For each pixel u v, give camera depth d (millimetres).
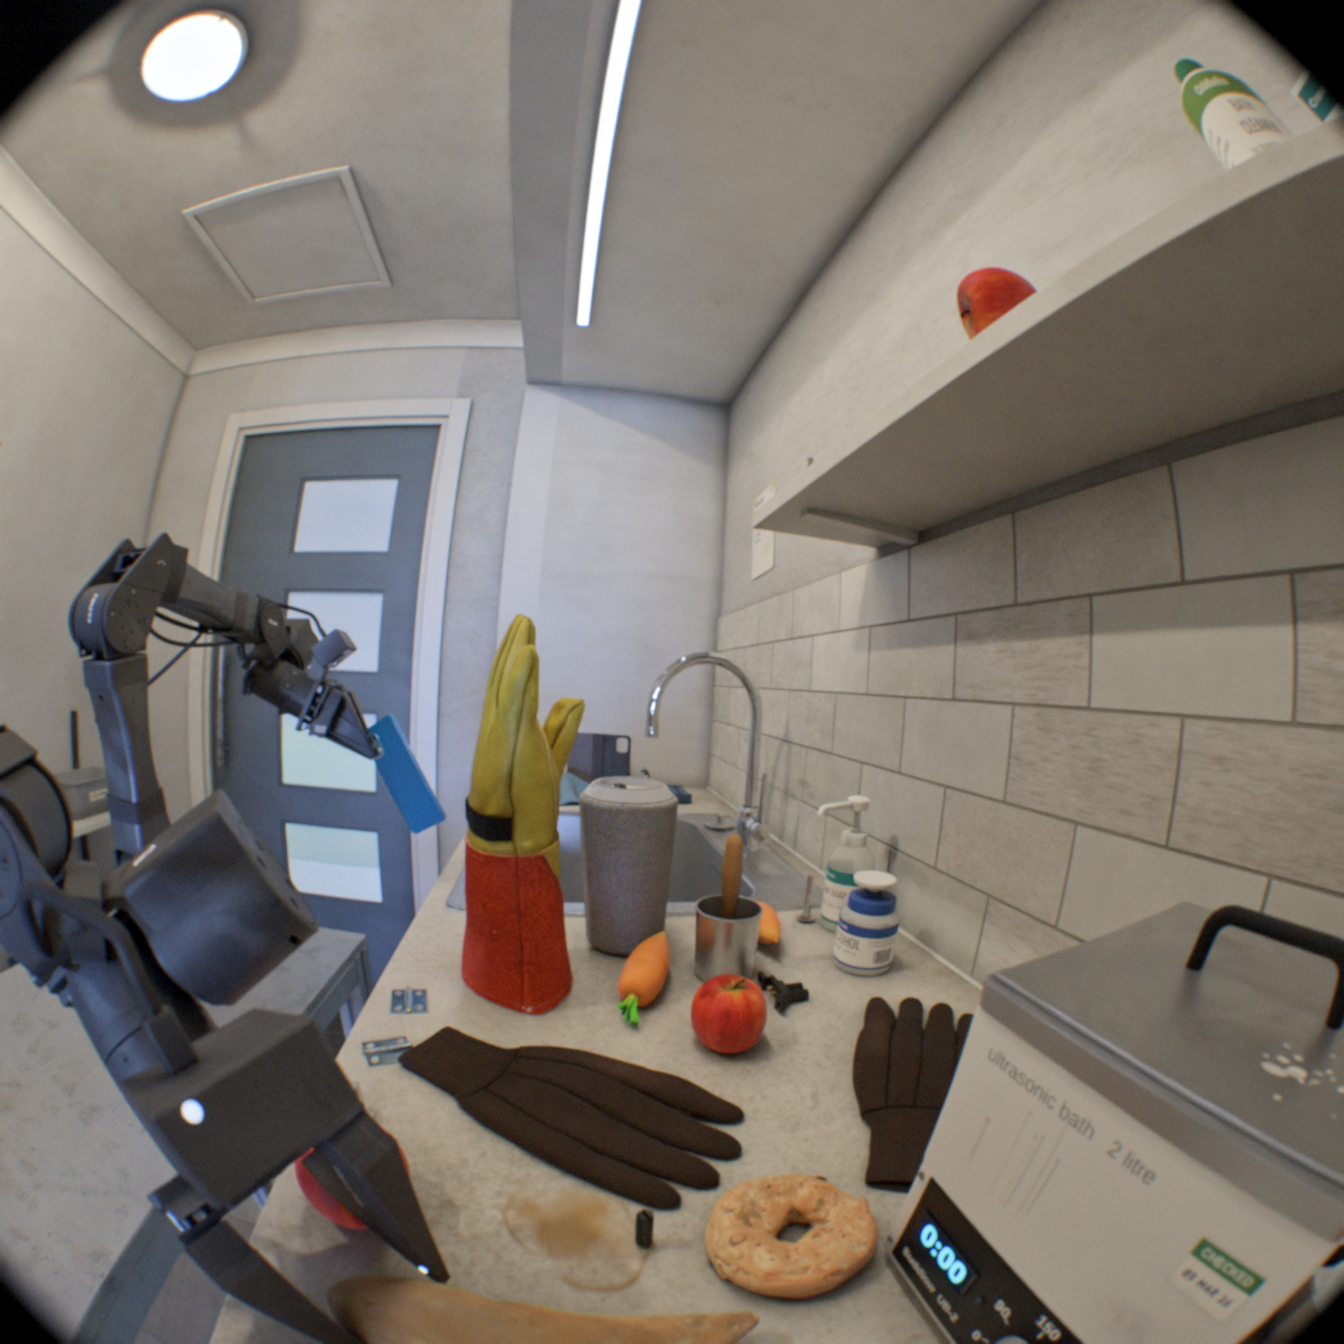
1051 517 431
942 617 614
